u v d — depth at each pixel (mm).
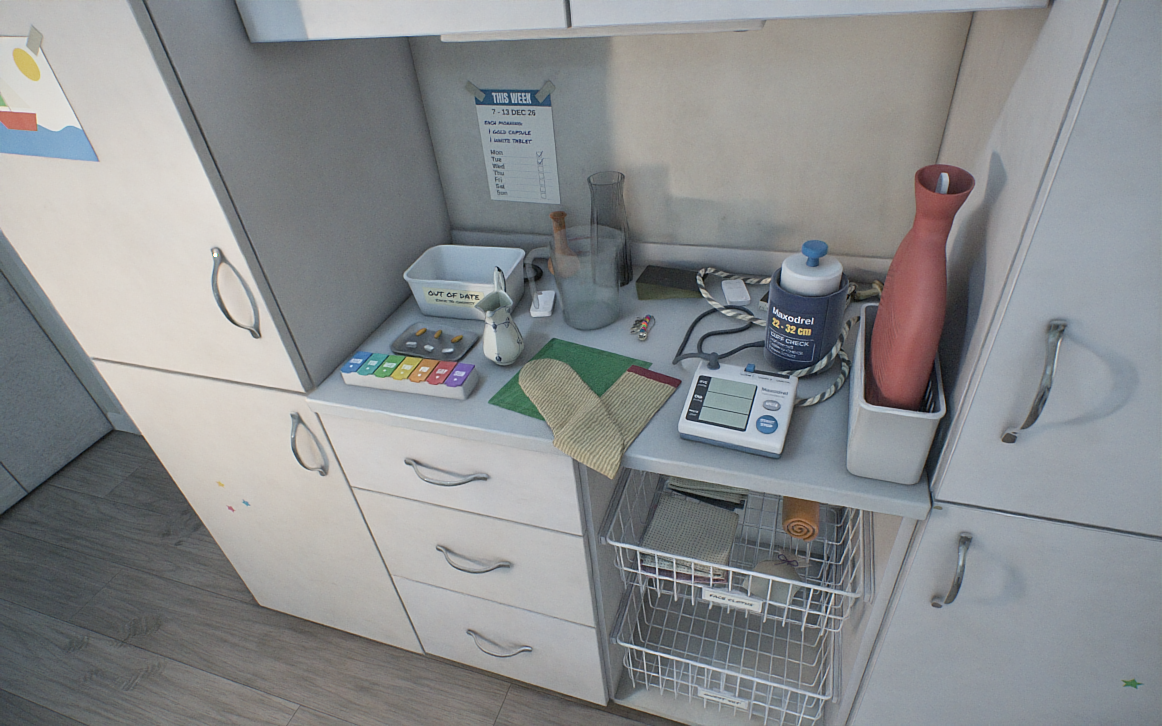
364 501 1178
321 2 775
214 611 1768
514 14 711
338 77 1006
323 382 1053
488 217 1335
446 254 1242
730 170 1115
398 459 1060
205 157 808
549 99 1141
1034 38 601
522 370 1015
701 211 1177
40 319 2170
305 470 1179
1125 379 595
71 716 1563
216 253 888
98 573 1912
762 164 1091
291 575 1490
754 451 826
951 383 734
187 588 1839
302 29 804
